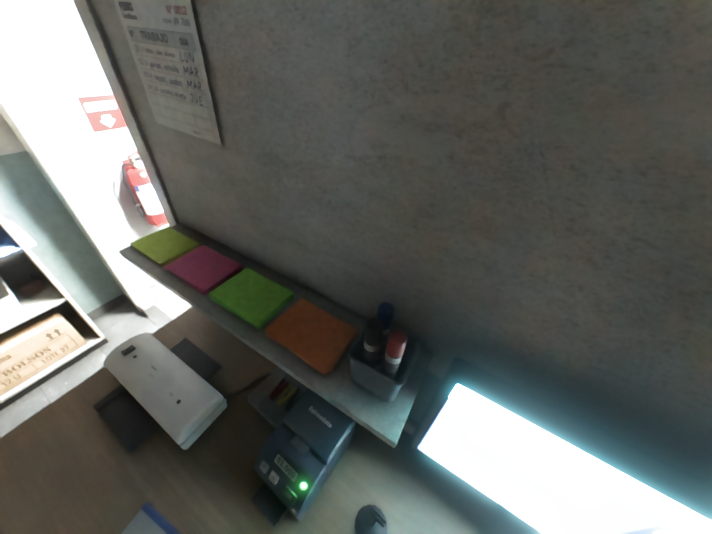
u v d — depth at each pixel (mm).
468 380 352
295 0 307
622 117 218
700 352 271
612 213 252
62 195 1401
